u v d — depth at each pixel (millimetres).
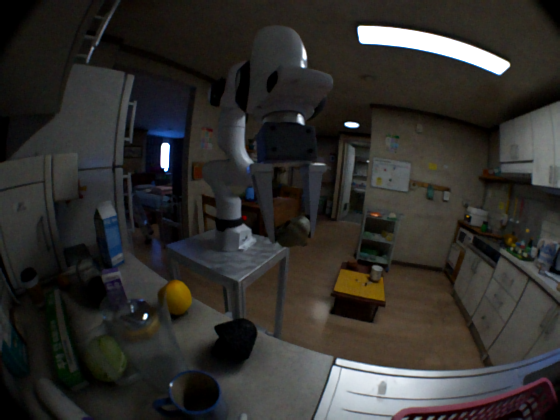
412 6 480
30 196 203
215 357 292
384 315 1512
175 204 2143
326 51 1251
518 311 521
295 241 233
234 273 641
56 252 304
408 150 2259
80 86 370
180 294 368
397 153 2330
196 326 363
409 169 2295
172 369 236
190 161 1962
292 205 3039
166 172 6085
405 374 247
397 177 2386
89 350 142
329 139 5321
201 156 2099
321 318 1507
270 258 787
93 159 561
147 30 729
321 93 194
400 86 1572
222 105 609
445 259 2254
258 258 775
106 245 458
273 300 1720
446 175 2085
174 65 1356
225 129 688
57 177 294
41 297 181
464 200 2015
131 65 966
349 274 1791
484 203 1838
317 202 260
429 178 2205
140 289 434
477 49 496
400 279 2151
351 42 1053
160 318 355
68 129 396
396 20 659
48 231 276
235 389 230
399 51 989
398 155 2333
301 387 247
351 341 1232
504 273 811
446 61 847
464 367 709
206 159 2185
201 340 327
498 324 686
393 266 2518
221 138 704
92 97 453
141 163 4611
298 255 2765
